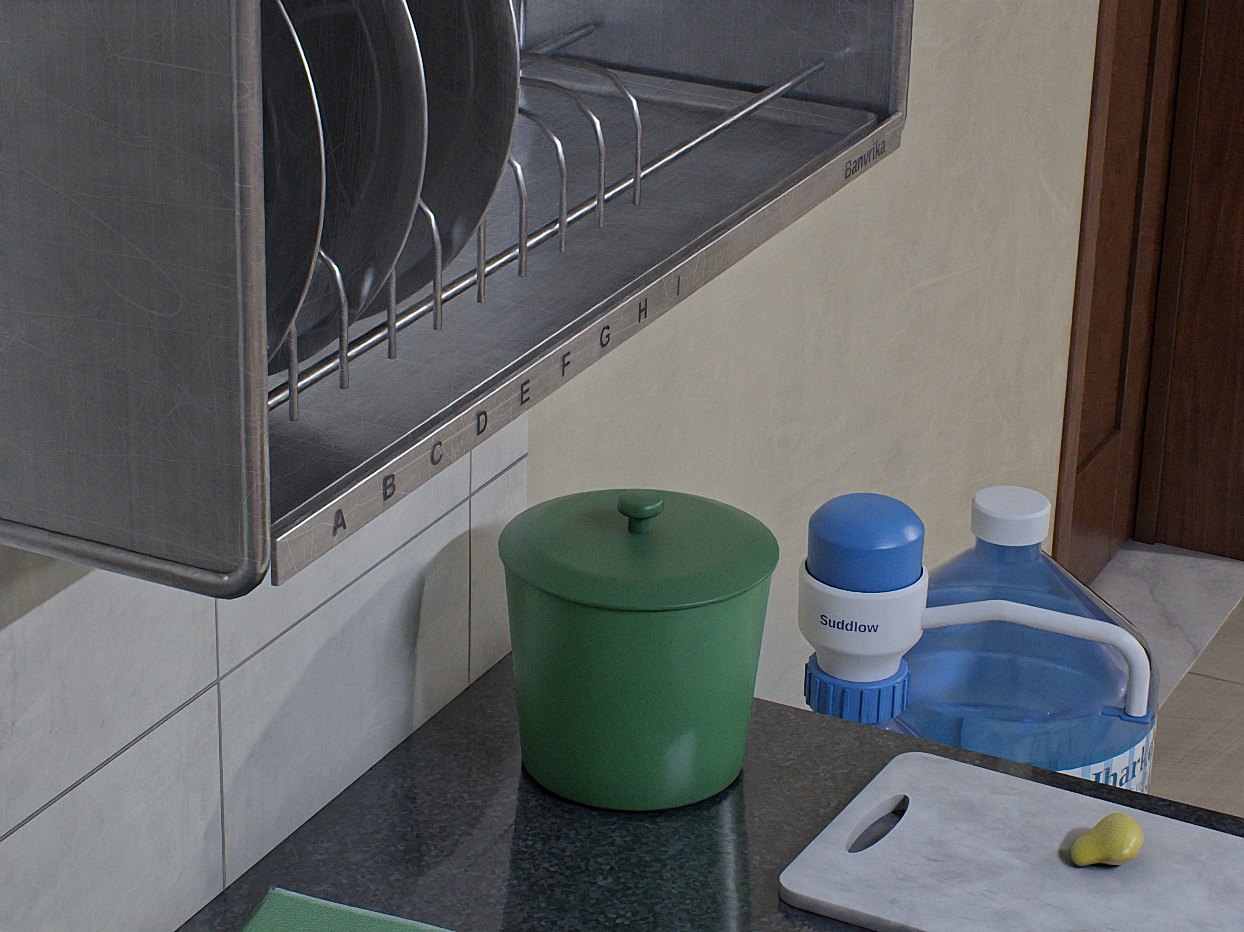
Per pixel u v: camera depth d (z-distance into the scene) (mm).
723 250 1669
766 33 1905
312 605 1905
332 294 1401
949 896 1869
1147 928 1842
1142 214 4156
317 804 1961
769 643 2655
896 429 2842
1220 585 4312
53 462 1332
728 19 1913
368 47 1389
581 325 1556
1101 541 4294
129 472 1315
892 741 2068
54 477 1335
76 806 1709
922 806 1968
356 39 1391
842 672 2298
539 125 1551
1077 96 3141
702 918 1861
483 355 1546
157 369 1289
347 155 1406
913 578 2272
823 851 1914
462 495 2059
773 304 2510
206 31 1220
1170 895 1877
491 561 2118
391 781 2002
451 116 1474
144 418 1301
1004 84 2926
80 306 1296
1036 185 3076
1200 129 4197
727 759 1985
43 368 1316
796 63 1903
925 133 2756
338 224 1417
